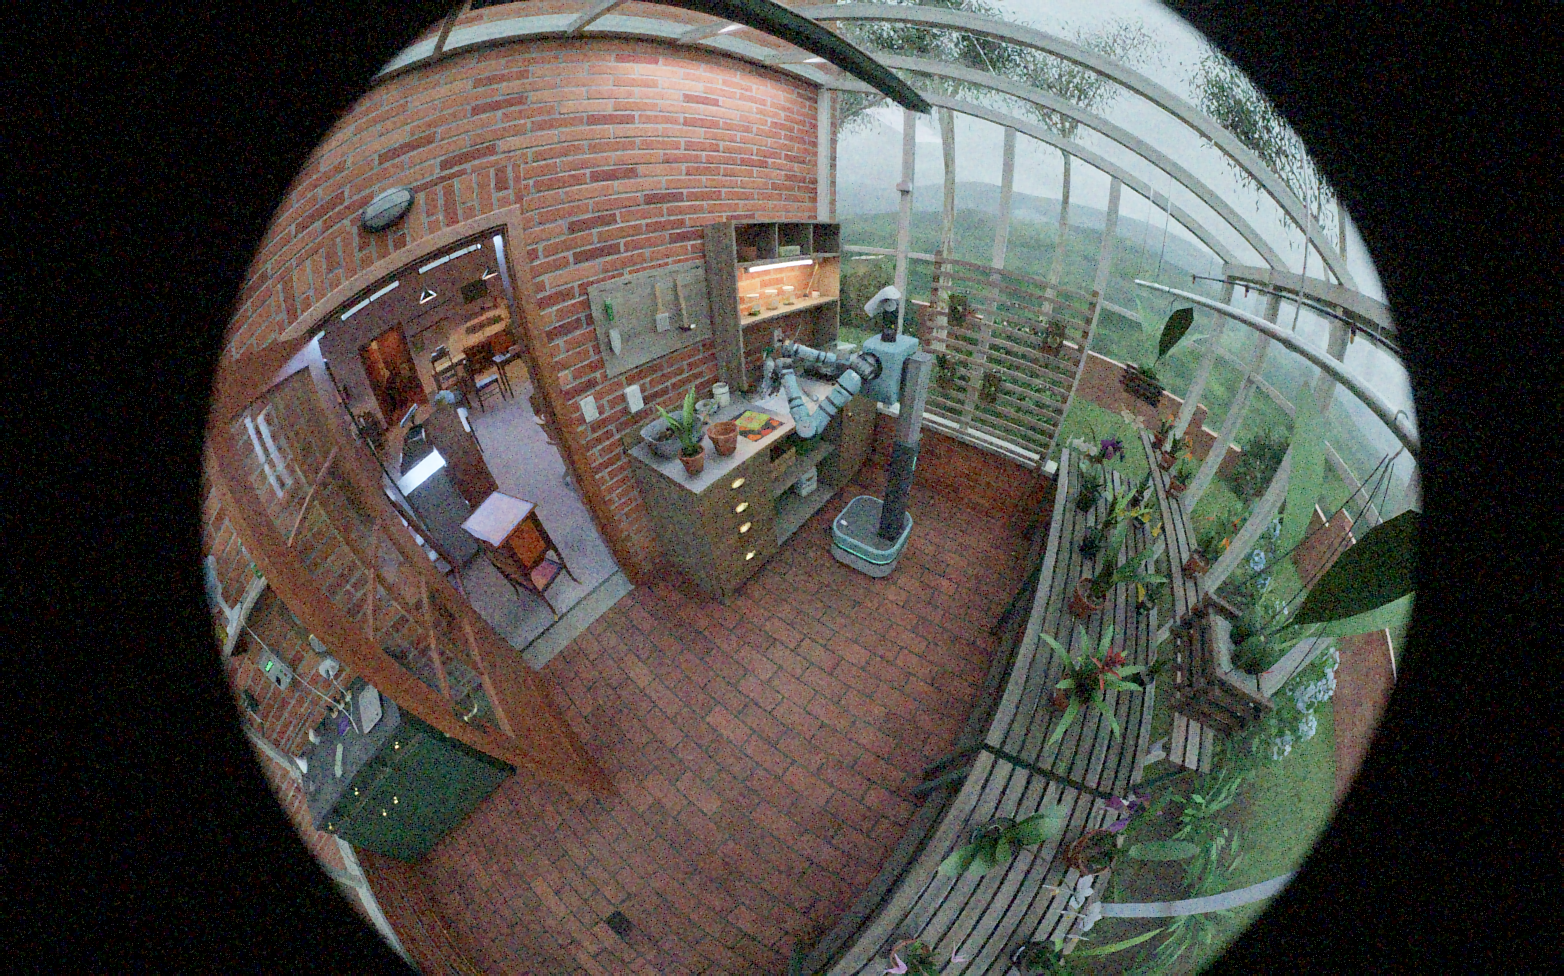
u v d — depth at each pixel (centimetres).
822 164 178.7
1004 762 77.7
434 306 461.4
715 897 92.1
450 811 75.6
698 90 95.6
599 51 49.3
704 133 115.4
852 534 218.7
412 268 56.1
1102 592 101.8
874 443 296.2
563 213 93.1
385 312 358.2
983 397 211.7
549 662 172.0
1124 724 77.5
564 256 104.3
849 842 114.9
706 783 134.4
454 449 236.0
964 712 159.4
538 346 113.1
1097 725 81.1
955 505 277.1
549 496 285.1
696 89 94.5
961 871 47.9
